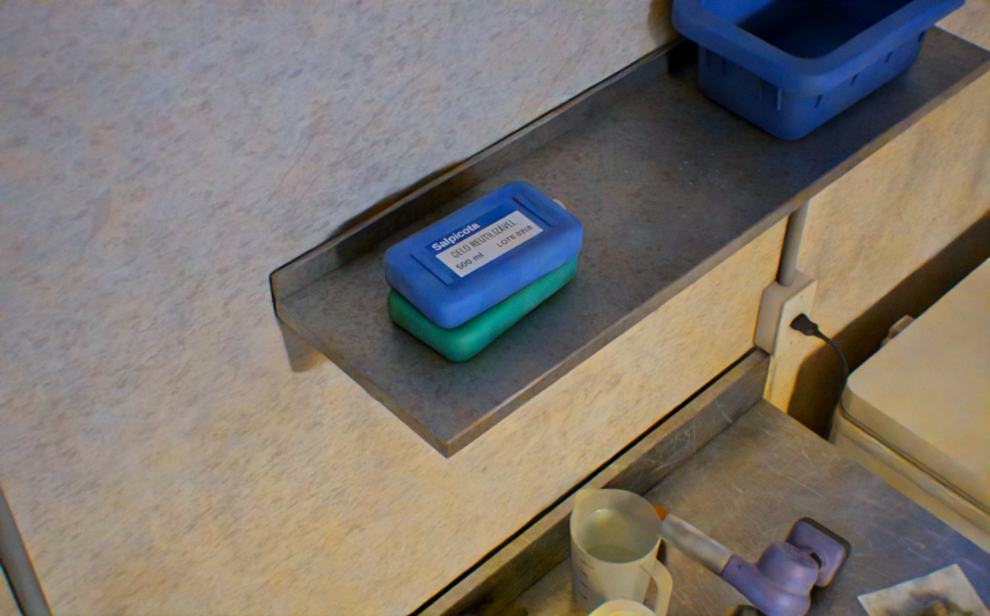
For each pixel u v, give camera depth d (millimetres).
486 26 1244
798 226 1918
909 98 1446
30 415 1099
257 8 1042
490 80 1290
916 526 1959
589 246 1279
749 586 1686
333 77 1140
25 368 1068
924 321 2242
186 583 1371
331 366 1351
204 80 1043
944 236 2444
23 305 1034
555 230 1195
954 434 2070
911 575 1899
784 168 1362
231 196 1129
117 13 955
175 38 1002
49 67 939
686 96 1448
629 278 1248
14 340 1046
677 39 1471
